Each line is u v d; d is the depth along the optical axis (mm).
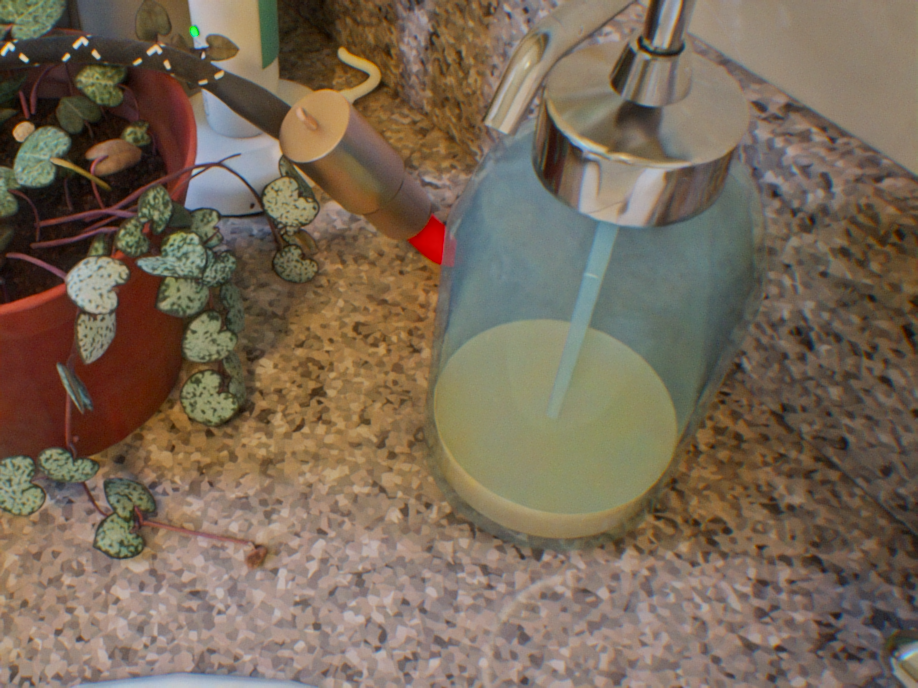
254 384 329
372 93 414
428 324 337
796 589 267
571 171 201
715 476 291
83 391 249
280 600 282
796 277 268
